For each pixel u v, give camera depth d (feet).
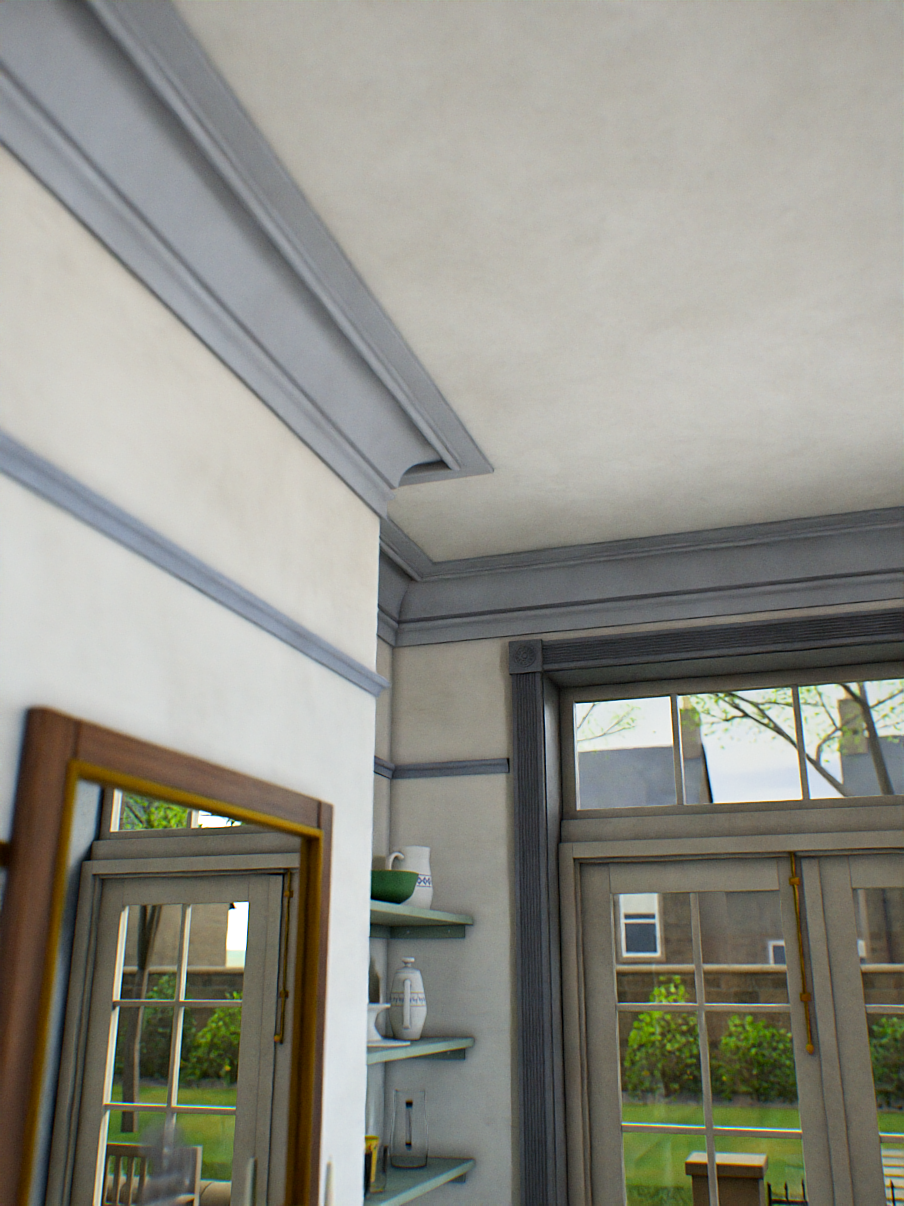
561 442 9.507
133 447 5.946
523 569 12.169
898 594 11.253
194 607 6.368
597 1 5.223
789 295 7.464
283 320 7.469
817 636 11.370
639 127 5.994
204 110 5.824
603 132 6.030
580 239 6.901
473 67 5.601
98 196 5.771
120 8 5.192
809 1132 10.605
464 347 8.080
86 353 5.631
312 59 5.553
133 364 6.028
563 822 12.271
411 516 11.027
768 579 11.662
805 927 11.173
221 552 6.729
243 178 6.290
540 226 6.782
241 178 6.290
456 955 11.602
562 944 11.707
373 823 11.869
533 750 11.963
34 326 5.259
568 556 11.952
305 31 5.389
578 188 6.456
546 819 11.744
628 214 6.675
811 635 11.379
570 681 12.615
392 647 12.945
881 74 5.642
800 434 9.364
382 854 12.016
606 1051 11.412
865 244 6.946
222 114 5.851
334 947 7.652
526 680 12.238
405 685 12.754
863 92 5.757
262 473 7.357
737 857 11.516
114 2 5.158
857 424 9.195
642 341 8.003
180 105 5.737
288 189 6.406
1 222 5.110
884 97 5.789
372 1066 11.199
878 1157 10.363
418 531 11.395
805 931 11.162
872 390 8.665
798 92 5.757
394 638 12.909
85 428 5.557
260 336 7.284
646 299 7.509
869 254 7.041
